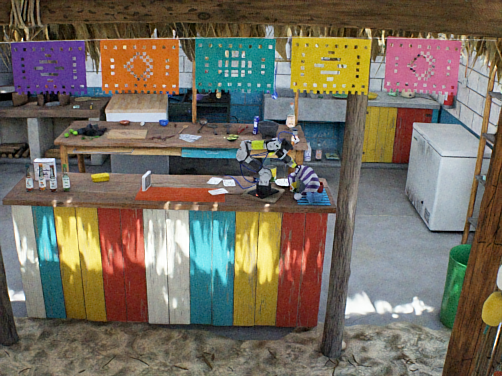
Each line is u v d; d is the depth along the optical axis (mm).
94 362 3666
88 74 7447
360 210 6077
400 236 5516
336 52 1722
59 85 1765
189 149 5305
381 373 3631
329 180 6880
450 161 5290
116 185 3928
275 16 1672
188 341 3919
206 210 3671
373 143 7181
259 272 3894
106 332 3973
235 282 3923
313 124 7703
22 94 7046
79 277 3915
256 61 1737
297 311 4301
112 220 3753
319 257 3852
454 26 1672
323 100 6946
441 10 1656
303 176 3760
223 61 1736
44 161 3931
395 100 7057
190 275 3904
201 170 7086
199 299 3975
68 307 4008
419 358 3775
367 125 7095
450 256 3986
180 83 7500
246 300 3977
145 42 1712
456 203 5450
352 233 3470
